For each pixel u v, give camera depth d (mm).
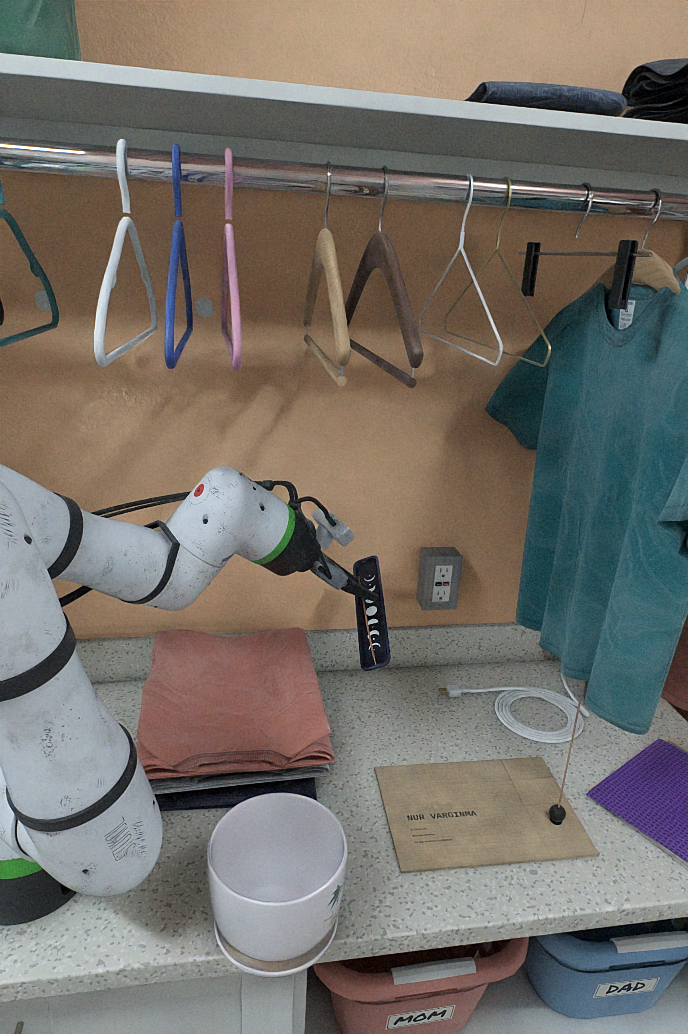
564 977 1134
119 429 1192
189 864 953
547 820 1060
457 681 1408
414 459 1305
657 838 1034
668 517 787
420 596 1381
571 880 963
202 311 1147
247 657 1275
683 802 1107
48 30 806
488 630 1448
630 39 1114
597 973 1113
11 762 626
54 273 1090
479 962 1027
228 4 1006
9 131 999
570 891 946
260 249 1130
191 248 1111
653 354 904
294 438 1251
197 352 1170
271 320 1172
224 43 1022
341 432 1262
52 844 671
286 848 923
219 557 964
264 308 1163
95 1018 887
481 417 1298
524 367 1235
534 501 1213
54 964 811
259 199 1103
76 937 844
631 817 1071
